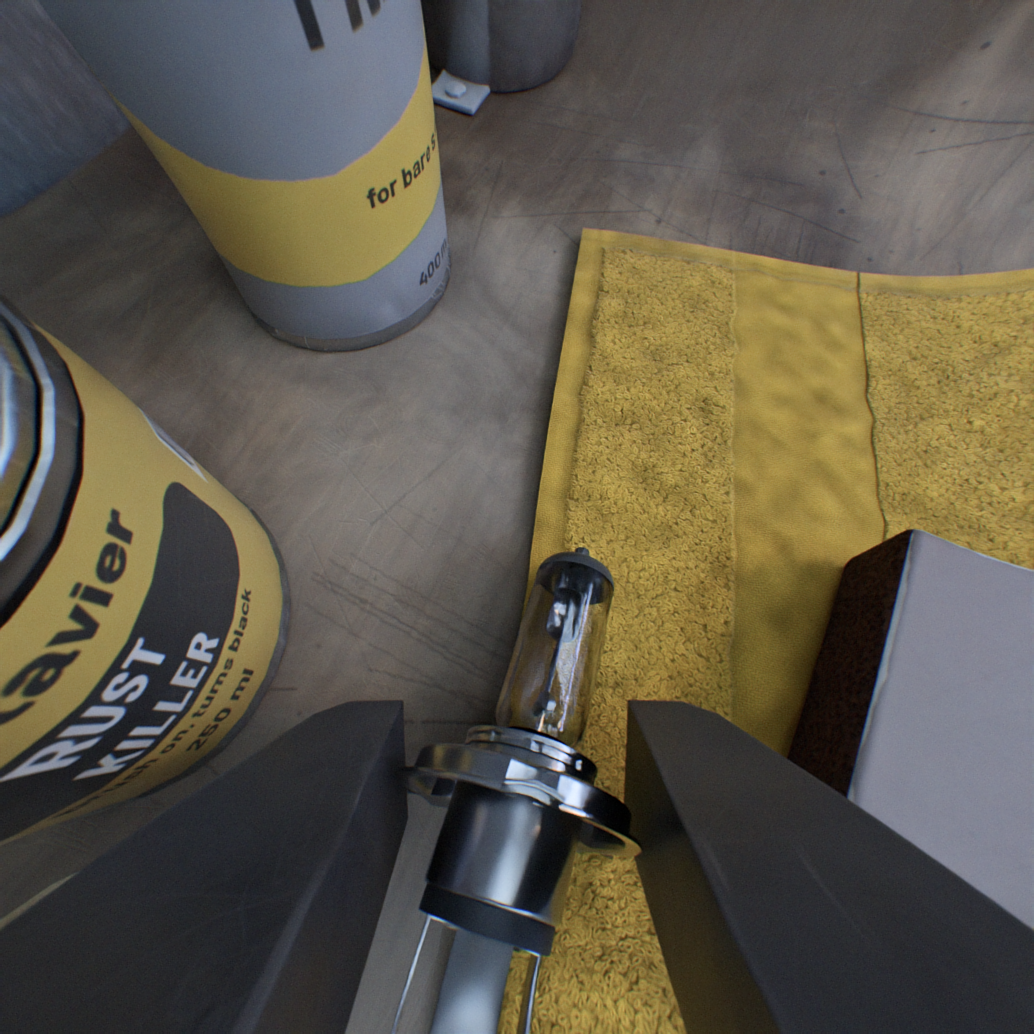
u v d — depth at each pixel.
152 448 0.082
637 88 0.203
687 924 0.062
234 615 0.100
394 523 0.136
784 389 0.148
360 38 0.093
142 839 0.063
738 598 0.125
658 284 0.160
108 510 0.066
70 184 0.175
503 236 0.172
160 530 0.077
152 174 0.179
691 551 0.129
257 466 0.141
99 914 0.055
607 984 0.098
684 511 0.134
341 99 0.096
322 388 0.150
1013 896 0.083
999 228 0.175
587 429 0.142
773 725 0.115
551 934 0.076
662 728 0.088
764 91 0.201
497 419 0.147
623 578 0.127
